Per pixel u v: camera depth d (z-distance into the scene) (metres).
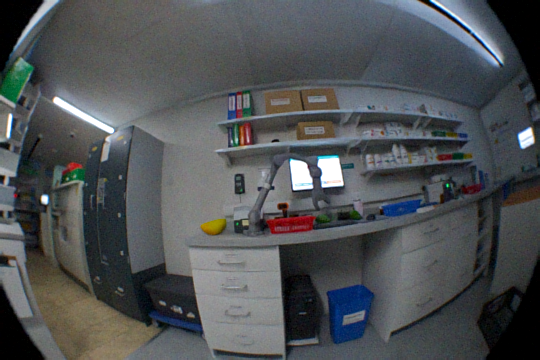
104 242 1.100
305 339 0.818
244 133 1.413
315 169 1.041
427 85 1.345
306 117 1.428
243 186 1.513
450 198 0.856
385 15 0.683
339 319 0.827
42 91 0.547
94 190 1.188
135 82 1.244
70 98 0.963
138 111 1.719
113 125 1.831
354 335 0.794
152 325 0.972
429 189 1.092
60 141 1.595
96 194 1.183
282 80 1.610
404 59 1.082
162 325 1.018
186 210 1.554
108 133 1.985
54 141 1.493
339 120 1.482
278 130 1.587
